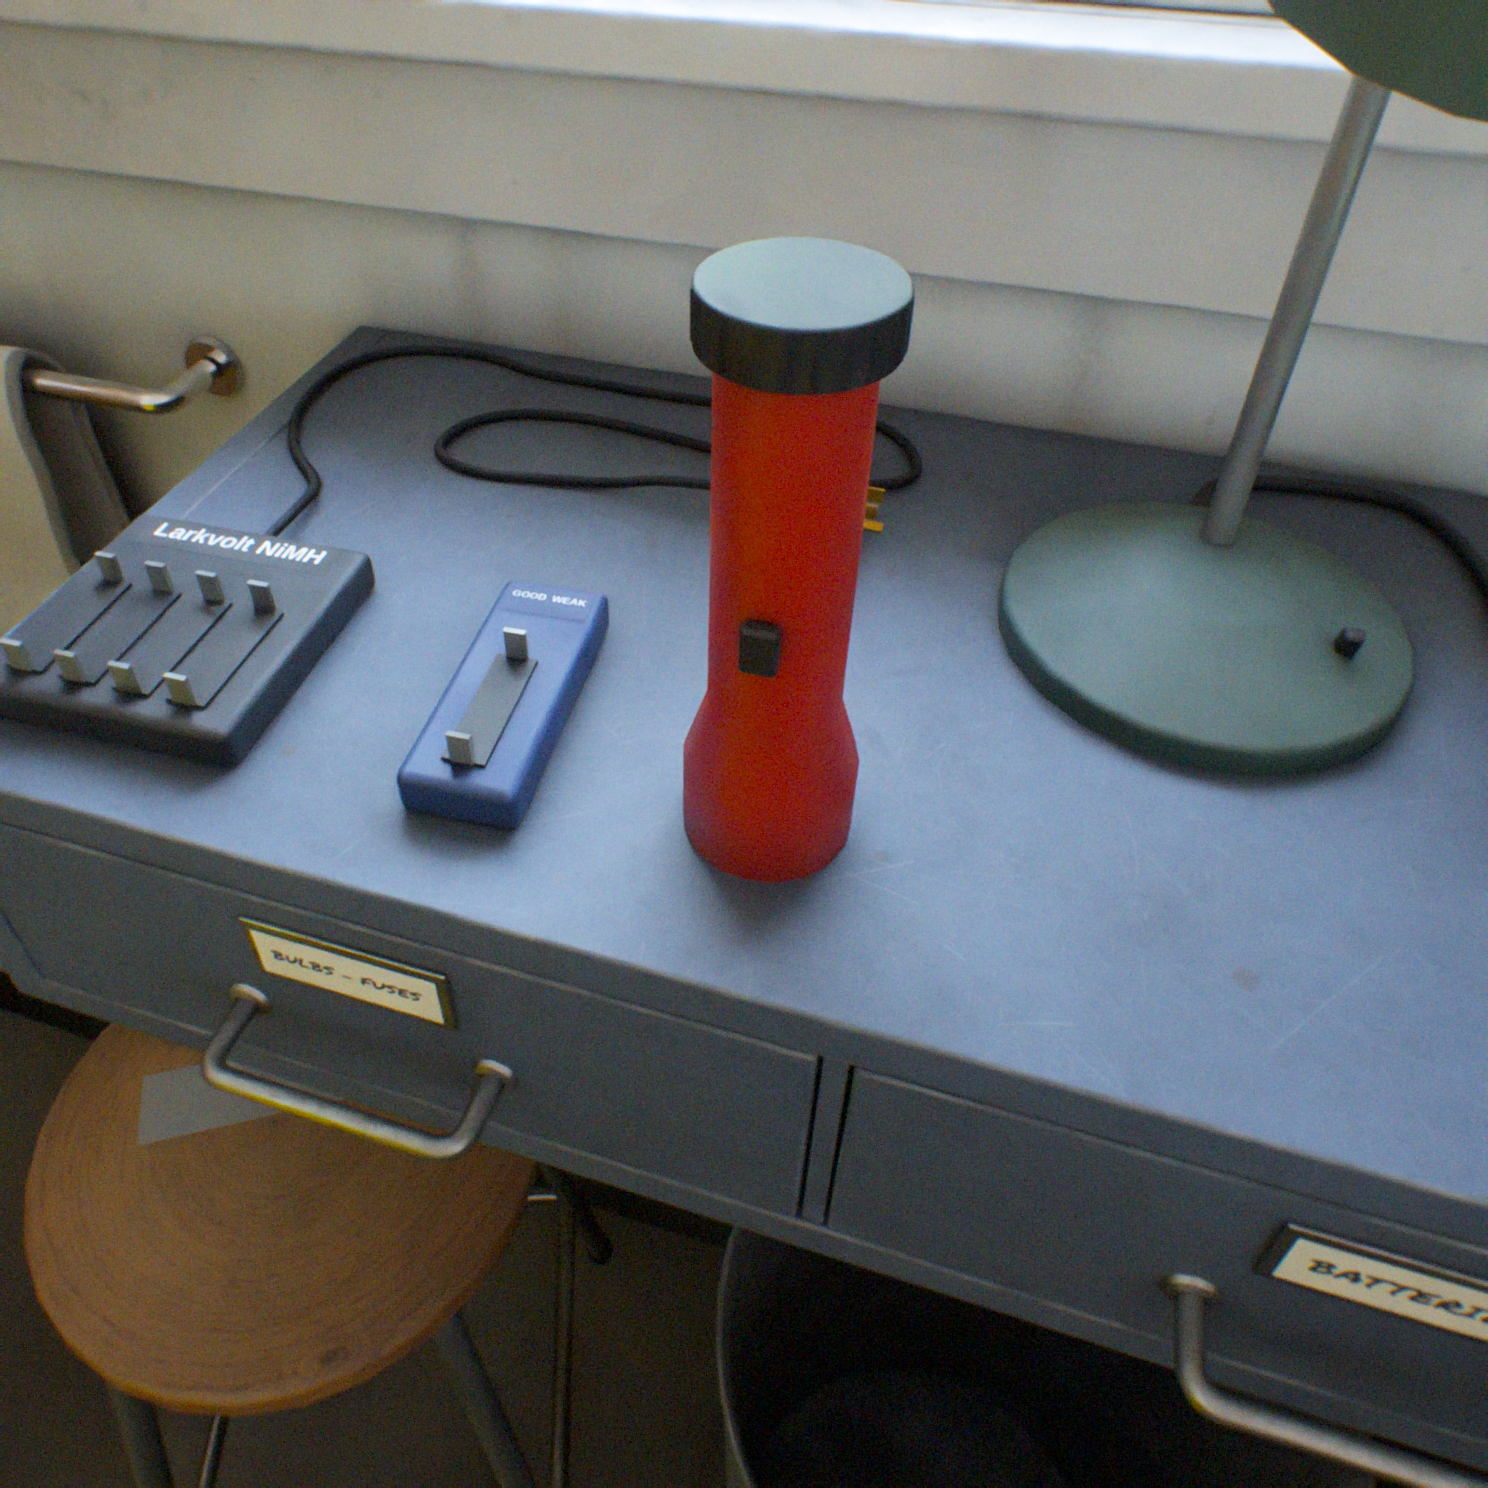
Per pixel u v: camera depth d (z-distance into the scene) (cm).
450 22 50.6
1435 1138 31.4
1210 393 55.4
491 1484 113.8
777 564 30.6
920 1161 37.3
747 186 54.5
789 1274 96.2
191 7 53.8
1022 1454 114.9
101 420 79.7
